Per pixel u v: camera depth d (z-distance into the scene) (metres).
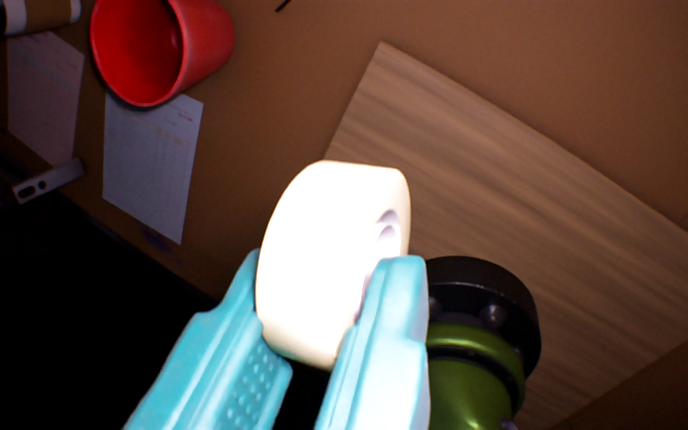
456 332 0.305
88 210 0.549
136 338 2.459
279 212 0.084
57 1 0.357
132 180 0.486
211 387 0.070
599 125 0.291
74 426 3.135
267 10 0.334
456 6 0.287
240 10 0.341
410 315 0.077
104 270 2.209
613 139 0.292
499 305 0.332
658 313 0.332
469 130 0.317
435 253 0.381
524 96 0.302
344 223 0.078
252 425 0.084
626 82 0.270
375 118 0.338
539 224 0.334
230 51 0.354
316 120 0.369
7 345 1.831
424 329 0.093
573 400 0.413
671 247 0.302
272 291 0.080
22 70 0.464
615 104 0.280
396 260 0.088
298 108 0.369
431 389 0.281
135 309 2.286
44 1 0.343
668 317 0.331
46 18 0.352
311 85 0.355
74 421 3.165
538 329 0.333
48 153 0.520
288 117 0.377
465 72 0.308
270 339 0.087
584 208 0.314
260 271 0.081
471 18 0.287
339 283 0.075
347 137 0.355
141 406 0.068
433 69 0.305
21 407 2.226
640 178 0.297
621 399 0.406
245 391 0.082
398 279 0.083
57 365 2.394
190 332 0.081
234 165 0.423
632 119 0.280
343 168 0.093
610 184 0.297
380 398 0.062
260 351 0.087
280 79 0.361
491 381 0.282
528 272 0.358
